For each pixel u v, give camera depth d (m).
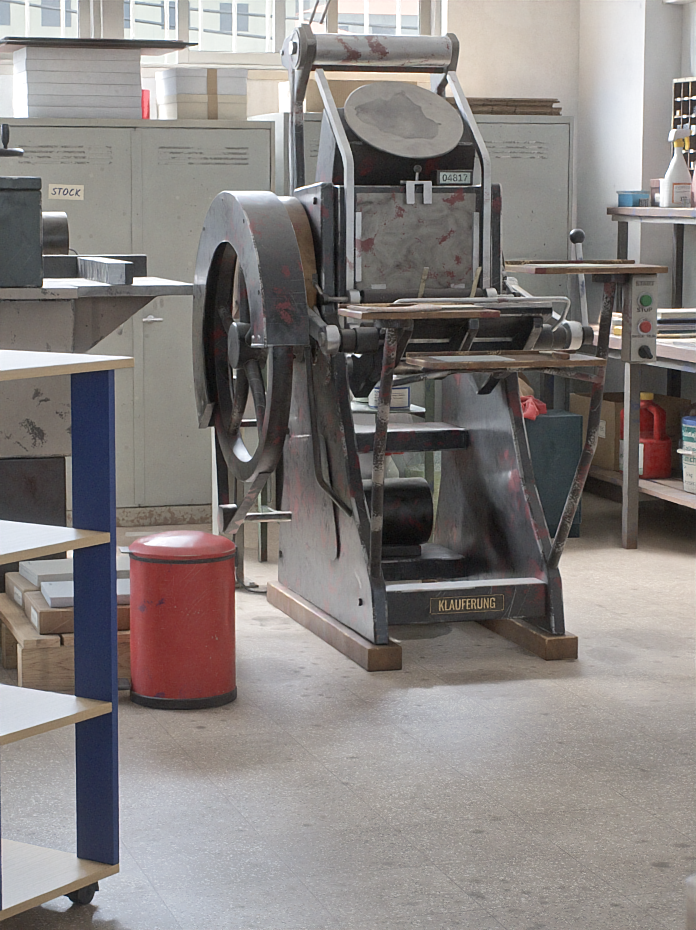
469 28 8.477
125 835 4.045
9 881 3.562
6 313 5.832
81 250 7.583
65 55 7.570
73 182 7.547
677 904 3.663
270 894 3.708
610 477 7.517
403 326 5.112
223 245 5.930
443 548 6.305
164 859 3.900
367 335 5.476
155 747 4.683
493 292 5.830
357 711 5.011
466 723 4.902
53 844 3.988
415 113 5.909
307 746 4.695
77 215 7.565
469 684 5.289
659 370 8.216
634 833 4.067
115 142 7.573
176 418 7.752
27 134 7.483
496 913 3.614
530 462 5.764
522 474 5.746
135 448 7.719
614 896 3.703
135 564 5.031
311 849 3.961
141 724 4.884
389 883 3.768
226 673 5.066
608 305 5.301
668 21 8.058
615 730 4.843
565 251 8.103
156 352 7.703
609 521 7.912
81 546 3.519
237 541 6.570
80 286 5.949
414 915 3.603
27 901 3.470
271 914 3.606
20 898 3.477
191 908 3.635
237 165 7.707
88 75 7.601
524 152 8.009
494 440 5.921
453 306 5.159
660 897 3.699
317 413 5.860
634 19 8.115
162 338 7.703
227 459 5.957
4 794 4.317
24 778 4.435
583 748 4.685
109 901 3.670
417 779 4.434
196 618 4.997
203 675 5.020
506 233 8.027
